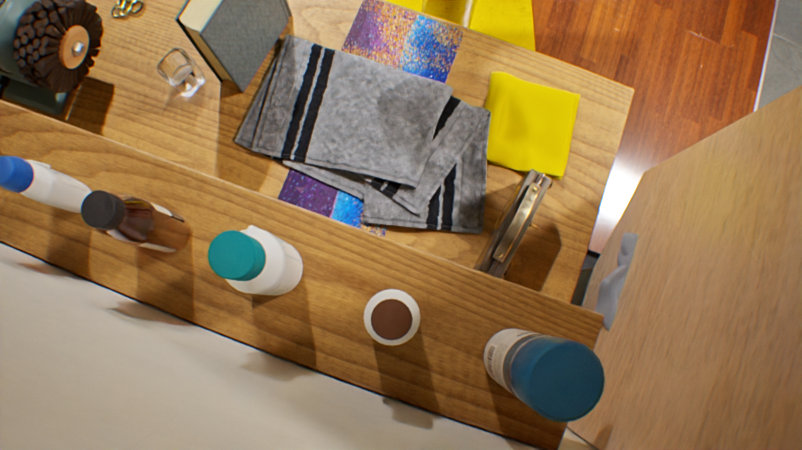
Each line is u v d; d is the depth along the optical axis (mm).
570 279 911
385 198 906
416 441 414
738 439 416
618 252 860
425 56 942
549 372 375
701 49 1867
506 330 549
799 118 477
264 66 944
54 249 573
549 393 374
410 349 564
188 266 571
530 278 911
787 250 439
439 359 563
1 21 758
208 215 577
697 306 562
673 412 532
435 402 559
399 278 571
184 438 248
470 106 915
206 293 569
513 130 929
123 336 397
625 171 1823
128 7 955
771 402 393
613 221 1807
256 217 576
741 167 562
